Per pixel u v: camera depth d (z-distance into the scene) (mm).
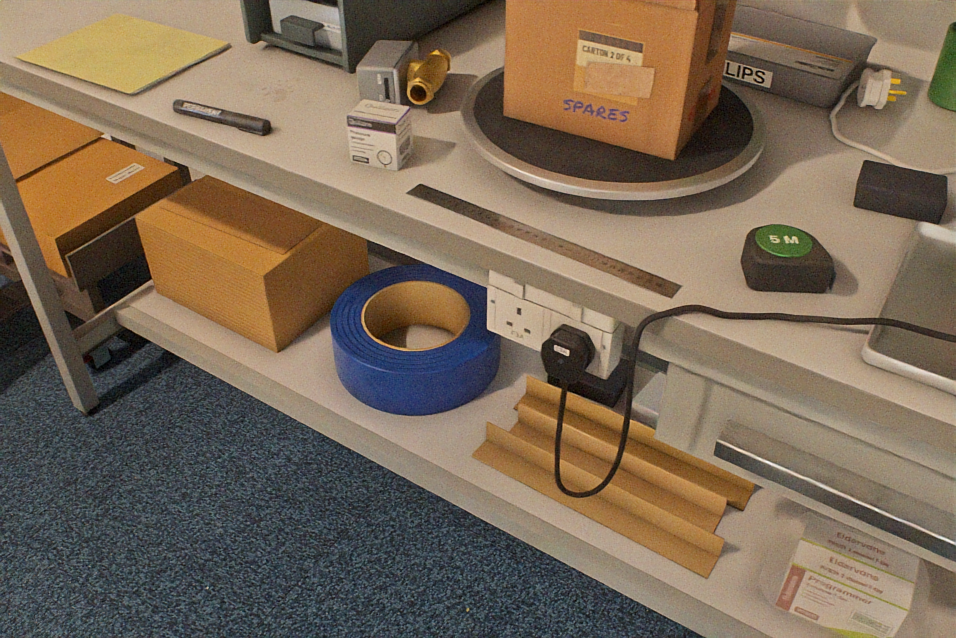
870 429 801
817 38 1250
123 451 1857
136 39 1270
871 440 807
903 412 728
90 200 2013
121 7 1386
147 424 1918
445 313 1806
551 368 904
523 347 1793
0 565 1637
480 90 1079
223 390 2000
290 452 1861
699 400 919
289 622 1557
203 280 1773
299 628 1548
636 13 876
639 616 1573
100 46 1251
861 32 1284
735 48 1259
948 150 1057
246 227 1757
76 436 1888
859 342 786
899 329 796
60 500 1756
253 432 1903
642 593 1373
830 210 952
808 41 1259
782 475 866
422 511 1747
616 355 912
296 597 1596
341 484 1797
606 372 904
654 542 1428
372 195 965
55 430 1900
